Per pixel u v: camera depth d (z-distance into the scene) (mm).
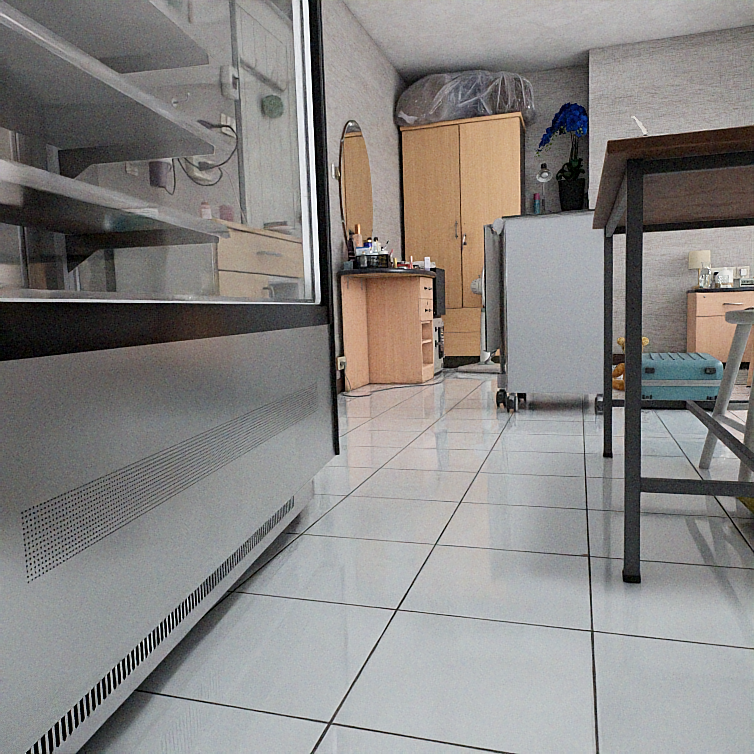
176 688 851
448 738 734
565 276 2810
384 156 4794
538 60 5023
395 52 4771
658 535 1344
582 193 5060
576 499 1610
